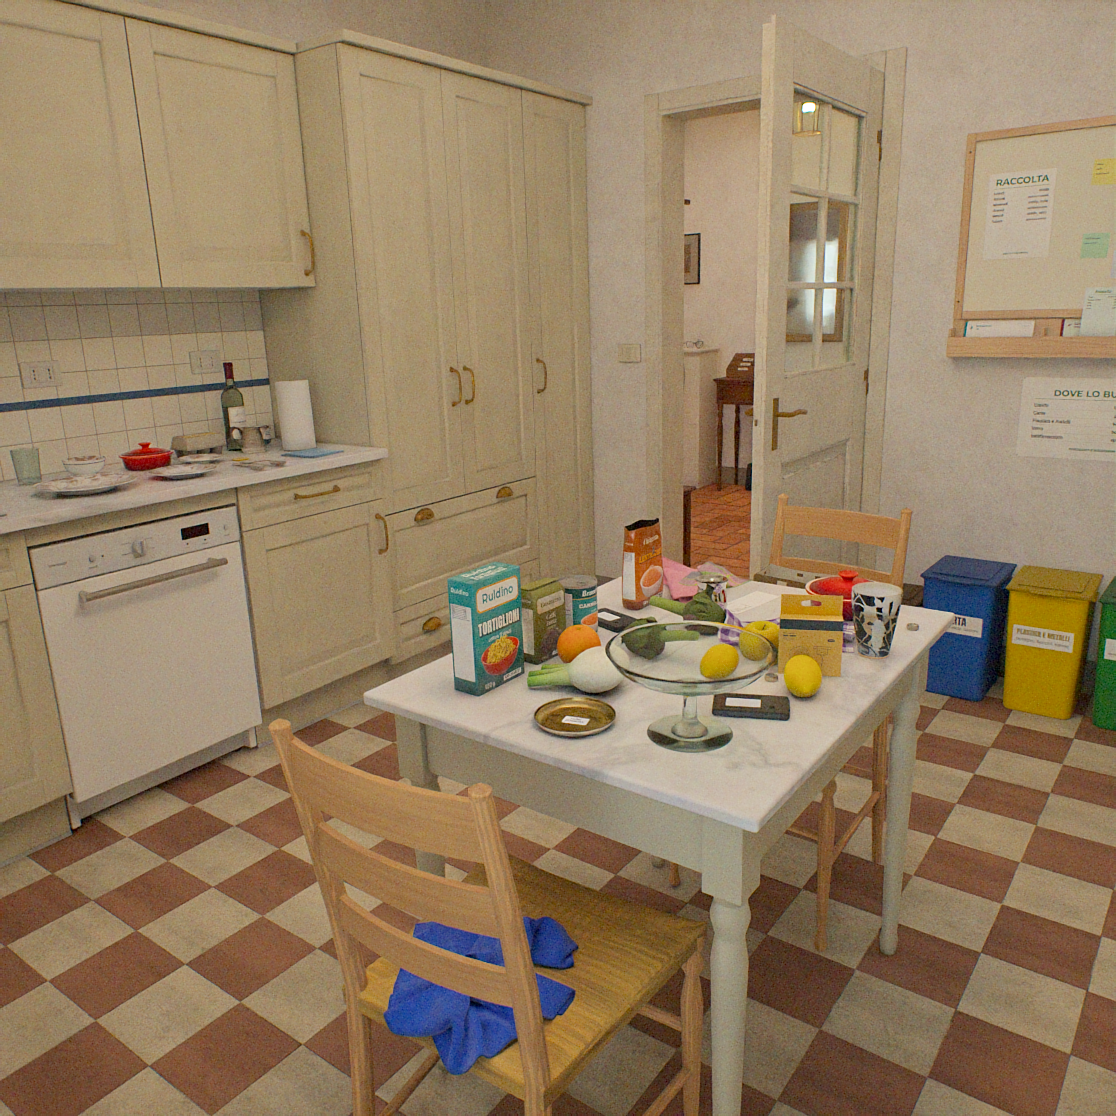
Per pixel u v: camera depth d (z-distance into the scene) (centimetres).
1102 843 234.4
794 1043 174.6
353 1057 129.5
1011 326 312.2
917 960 195.3
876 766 220.0
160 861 239.9
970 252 315.3
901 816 187.5
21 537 226.8
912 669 177.3
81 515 234.1
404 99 309.2
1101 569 314.9
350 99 291.5
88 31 247.1
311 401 332.7
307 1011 186.6
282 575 291.3
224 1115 163.0
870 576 216.1
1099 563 314.9
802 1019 180.4
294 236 307.3
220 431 331.0
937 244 322.0
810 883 222.1
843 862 229.9
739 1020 126.3
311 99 298.0
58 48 241.9
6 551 225.1
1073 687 298.0
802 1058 171.3
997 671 331.9
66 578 237.5
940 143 314.2
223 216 285.9
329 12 345.4
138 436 306.8
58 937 211.6
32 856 244.0
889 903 193.8
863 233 320.9
